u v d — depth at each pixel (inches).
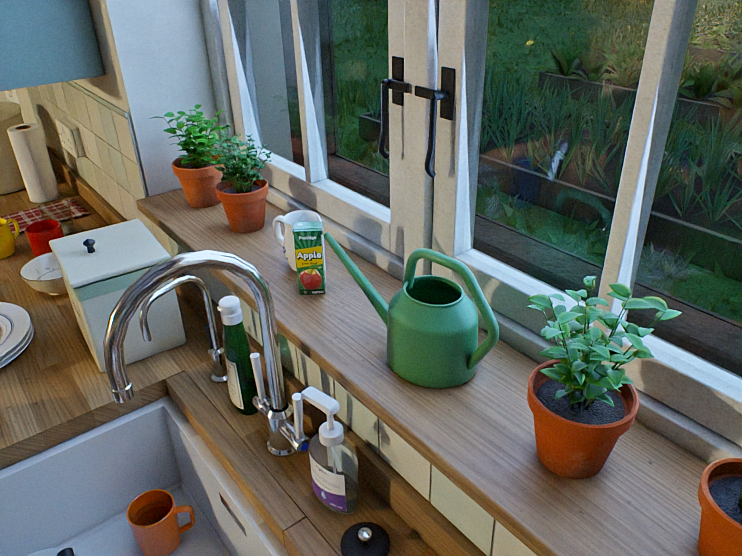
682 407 28.11
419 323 30.59
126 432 44.08
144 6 49.53
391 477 33.67
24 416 42.06
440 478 30.34
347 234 45.65
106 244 46.48
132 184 57.66
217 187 47.58
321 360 34.64
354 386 32.44
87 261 44.18
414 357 31.41
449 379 31.59
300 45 43.23
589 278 25.35
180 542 44.26
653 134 25.39
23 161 72.15
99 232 48.34
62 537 44.04
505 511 25.30
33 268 56.68
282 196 52.28
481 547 29.42
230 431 40.33
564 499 25.71
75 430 42.29
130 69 50.72
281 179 52.17
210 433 40.22
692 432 27.51
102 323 44.11
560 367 25.19
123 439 44.14
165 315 46.71
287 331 37.17
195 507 46.86
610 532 24.29
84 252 45.42
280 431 37.29
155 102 53.01
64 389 44.43
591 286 25.79
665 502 25.46
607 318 23.29
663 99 24.79
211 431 40.37
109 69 52.34
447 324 30.34
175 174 51.73
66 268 43.35
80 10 50.28
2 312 50.80
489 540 28.65
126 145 54.88
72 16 50.10
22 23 48.18
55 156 82.65
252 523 36.06
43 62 50.09
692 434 27.52
